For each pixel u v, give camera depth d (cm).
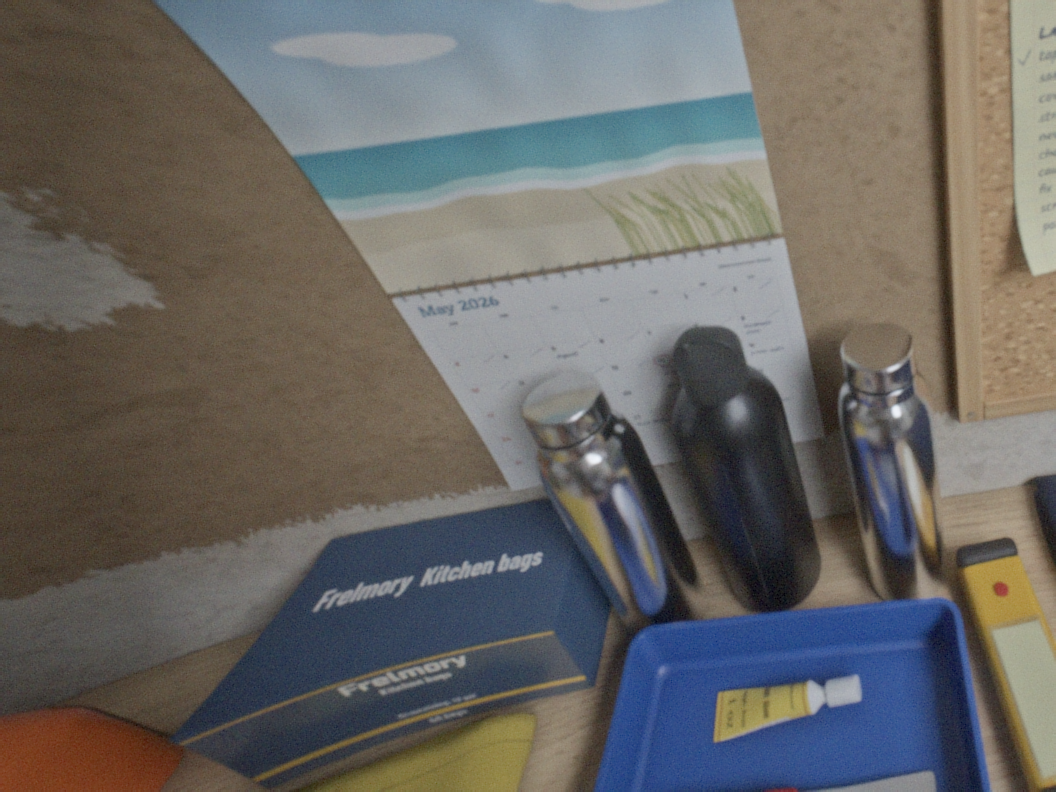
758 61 42.1
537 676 55.6
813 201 48.0
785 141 45.2
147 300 47.4
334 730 55.2
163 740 59.1
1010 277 52.5
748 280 50.9
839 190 47.7
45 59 39.4
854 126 45.1
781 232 48.8
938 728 52.0
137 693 65.8
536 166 44.1
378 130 41.8
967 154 45.4
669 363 54.7
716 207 47.1
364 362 51.9
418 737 57.2
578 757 53.9
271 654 54.3
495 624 52.8
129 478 55.5
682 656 57.7
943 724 52.2
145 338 48.9
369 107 41.0
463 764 52.6
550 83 41.2
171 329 48.7
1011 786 49.0
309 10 37.9
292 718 53.3
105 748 56.2
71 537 57.9
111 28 38.6
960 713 52.4
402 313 49.4
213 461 55.7
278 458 56.3
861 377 45.8
